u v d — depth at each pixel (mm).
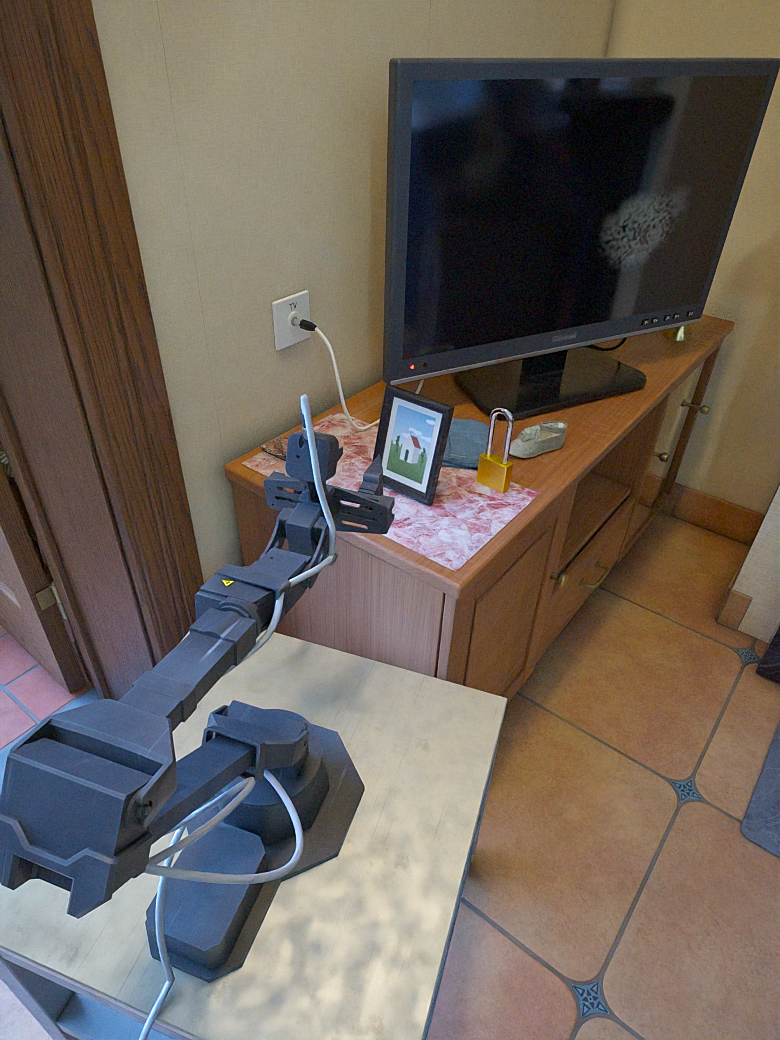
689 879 1186
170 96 799
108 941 673
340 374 1266
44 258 749
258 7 843
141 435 936
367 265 1204
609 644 1627
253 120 901
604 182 1118
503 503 1013
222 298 977
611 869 1197
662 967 1075
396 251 1016
